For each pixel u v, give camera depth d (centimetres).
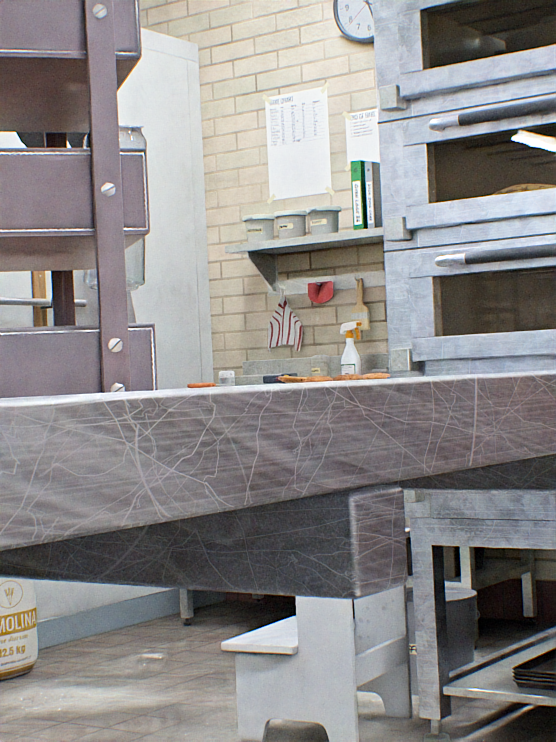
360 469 63.0
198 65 574.2
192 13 576.4
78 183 87.9
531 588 484.3
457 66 320.3
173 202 556.4
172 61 559.9
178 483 52.1
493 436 74.5
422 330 327.0
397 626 363.3
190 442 52.8
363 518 63.0
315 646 338.1
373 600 366.6
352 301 533.6
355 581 62.5
